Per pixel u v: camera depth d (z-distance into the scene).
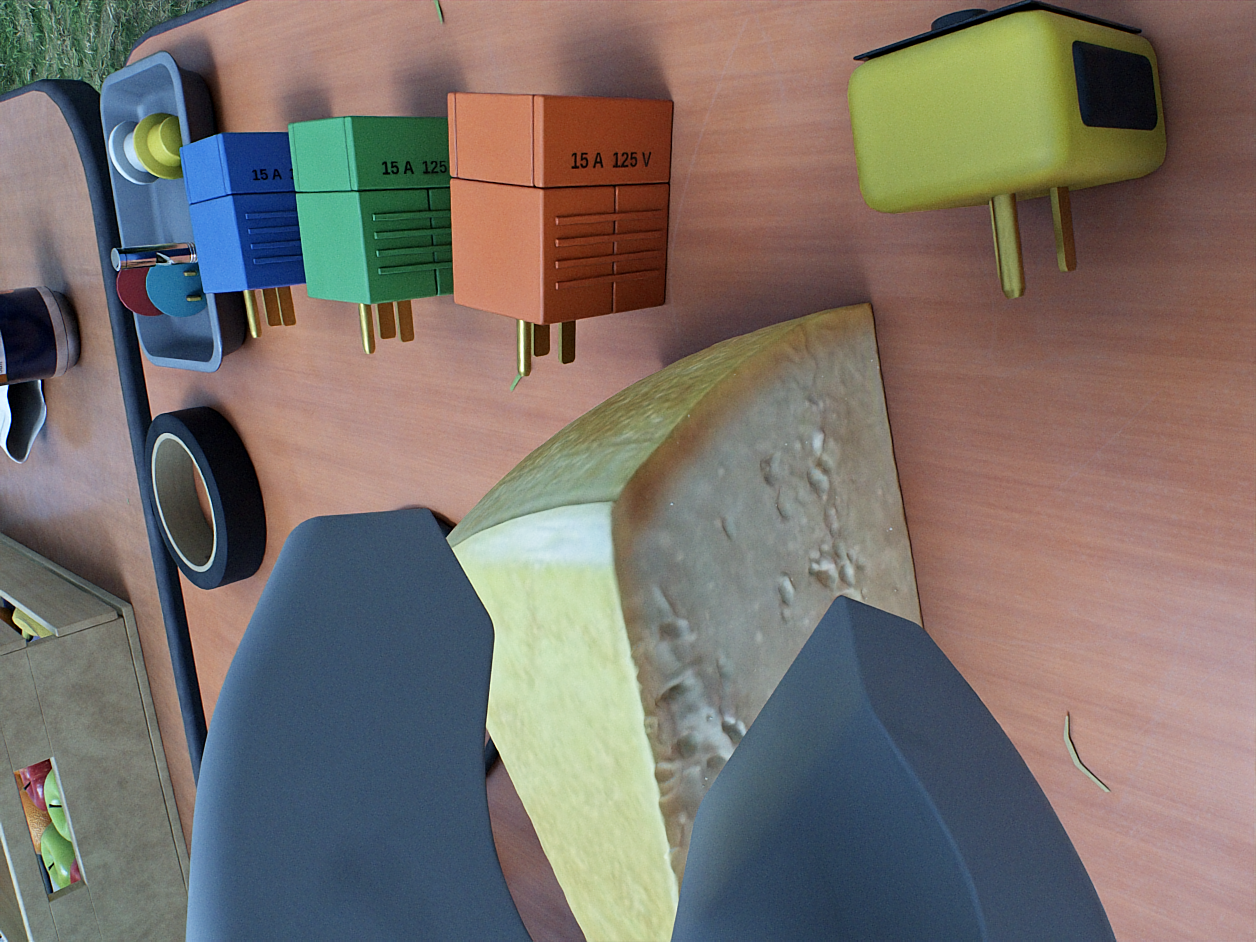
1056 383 0.243
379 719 0.095
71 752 0.747
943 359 0.262
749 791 0.153
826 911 0.124
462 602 0.113
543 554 0.219
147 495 0.700
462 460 0.423
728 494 0.229
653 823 0.212
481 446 0.412
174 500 0.620
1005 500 0.259
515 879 0.470
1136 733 0.249
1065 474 0.247
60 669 0.736
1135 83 0.192
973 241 0.249
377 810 0.086
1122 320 0.229
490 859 0.085
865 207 0.268
